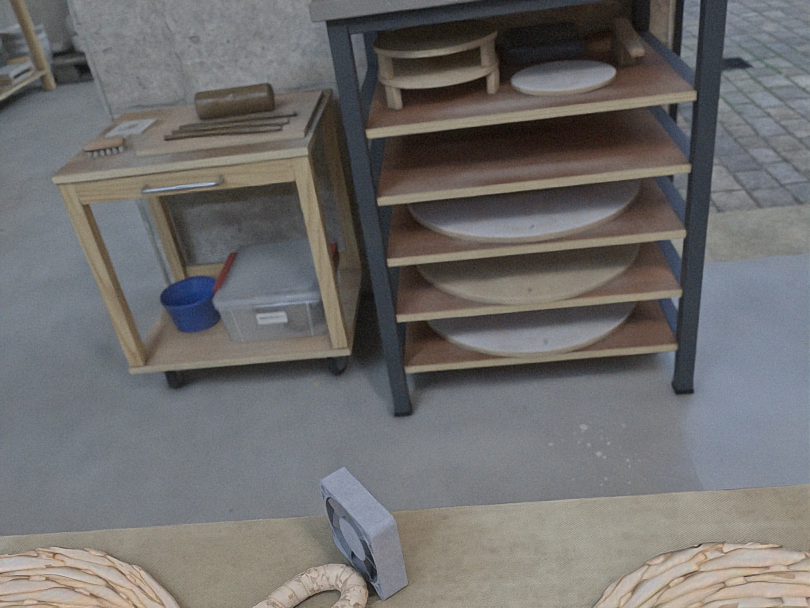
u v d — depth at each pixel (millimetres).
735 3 4640
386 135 1368
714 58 1265
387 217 1687
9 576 416
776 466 1436
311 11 1230
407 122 1367
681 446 1512
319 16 1233
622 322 1663
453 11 1241
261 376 1915
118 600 391
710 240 2203
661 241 1704
